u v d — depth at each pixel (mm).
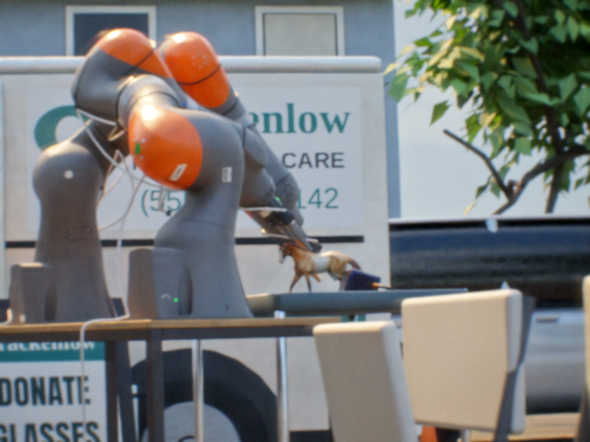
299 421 6467
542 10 13403
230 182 3538
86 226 4014
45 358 5078
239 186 3560
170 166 3469
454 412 2342
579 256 10414
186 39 4094
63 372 5082
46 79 6427
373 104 6619
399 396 2166
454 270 10279
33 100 6411
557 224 10553
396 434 2179
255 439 6415
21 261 6354
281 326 3399
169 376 6396
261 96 6551
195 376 4519
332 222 6553
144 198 6446
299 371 6484
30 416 5004
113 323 3375
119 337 3354
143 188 6449
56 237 4001
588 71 13378
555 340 10282
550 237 10442
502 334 2176
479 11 12748
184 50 4072
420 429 10108
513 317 2163
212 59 4085
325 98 6590
